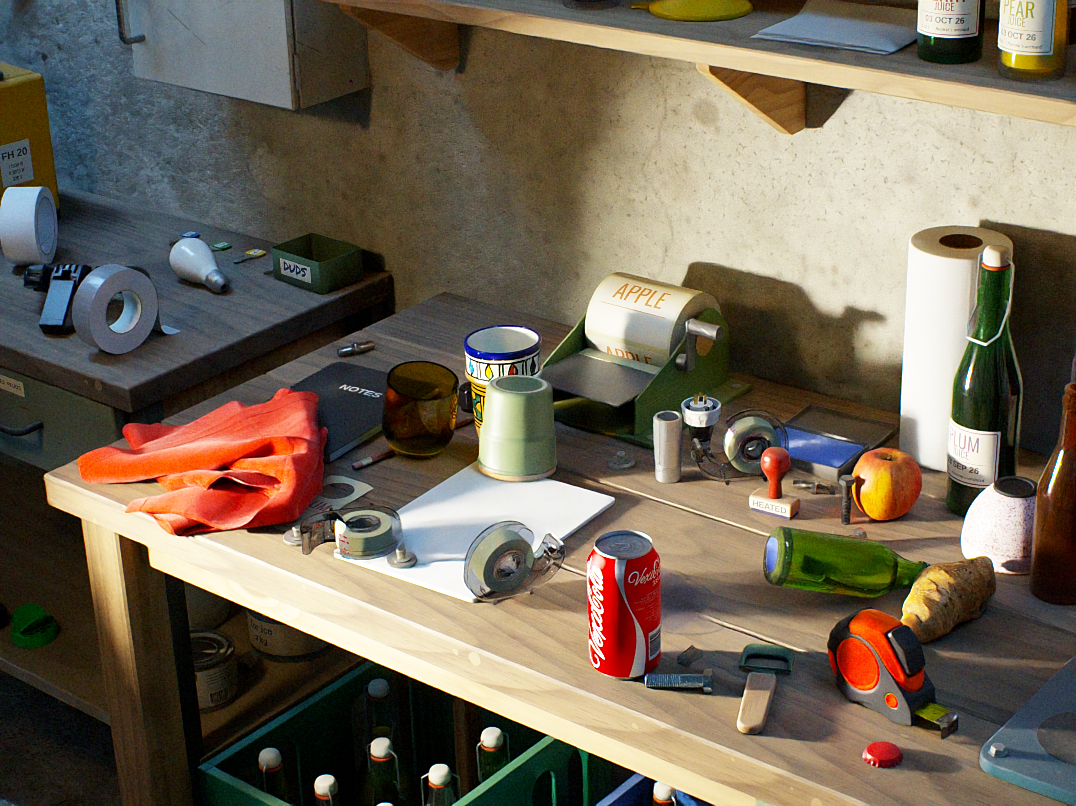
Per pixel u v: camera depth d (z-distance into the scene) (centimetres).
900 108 207.3
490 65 241.0
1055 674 167.5
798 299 224.0
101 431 239.4
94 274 237.7
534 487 204.1
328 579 188.7
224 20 247.6
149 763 223.2
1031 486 186.9
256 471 203.0
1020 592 182.7
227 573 196.2
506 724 253.4
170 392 237.2
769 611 180.9
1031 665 171.2
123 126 289.5
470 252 253.9
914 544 191.7
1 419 252.7
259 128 271.1
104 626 218.6
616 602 167.1
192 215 286.5
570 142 237.2
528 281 249.2
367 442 216.2
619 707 167.4
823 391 226.2
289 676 276.2
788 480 205.0
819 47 187.9
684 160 227.4
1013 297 206.5
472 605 183.5
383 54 251.6
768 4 204.6
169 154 285.1
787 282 224.1
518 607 182.9
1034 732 159.7
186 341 244.2
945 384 201.7
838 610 180.7
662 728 164.9
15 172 277.7
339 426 217.4
